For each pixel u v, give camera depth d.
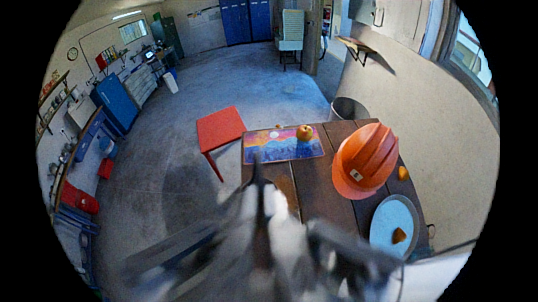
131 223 0.855
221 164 1.313
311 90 1.979
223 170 1.272
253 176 0.218
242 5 2.789
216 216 1.006
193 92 2.220
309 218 0.348
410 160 0.591
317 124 0.560
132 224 0.851
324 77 2.241
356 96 1.155
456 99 0.202
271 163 0.467
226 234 0.055
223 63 2.949
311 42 1.861
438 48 0.210
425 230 0.211
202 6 2.826
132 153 1.461
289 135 0.530
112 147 1.387
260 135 0.538
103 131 1.386
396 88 0.641
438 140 0.360
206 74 2.650
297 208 0.370
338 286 0.201
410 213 0.277
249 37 3.642
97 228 0.638
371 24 0.563
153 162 1.354
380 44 0.643
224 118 1.044
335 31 4.091
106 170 1.158
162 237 0.836
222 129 0.974
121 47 1.476
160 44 2.221
